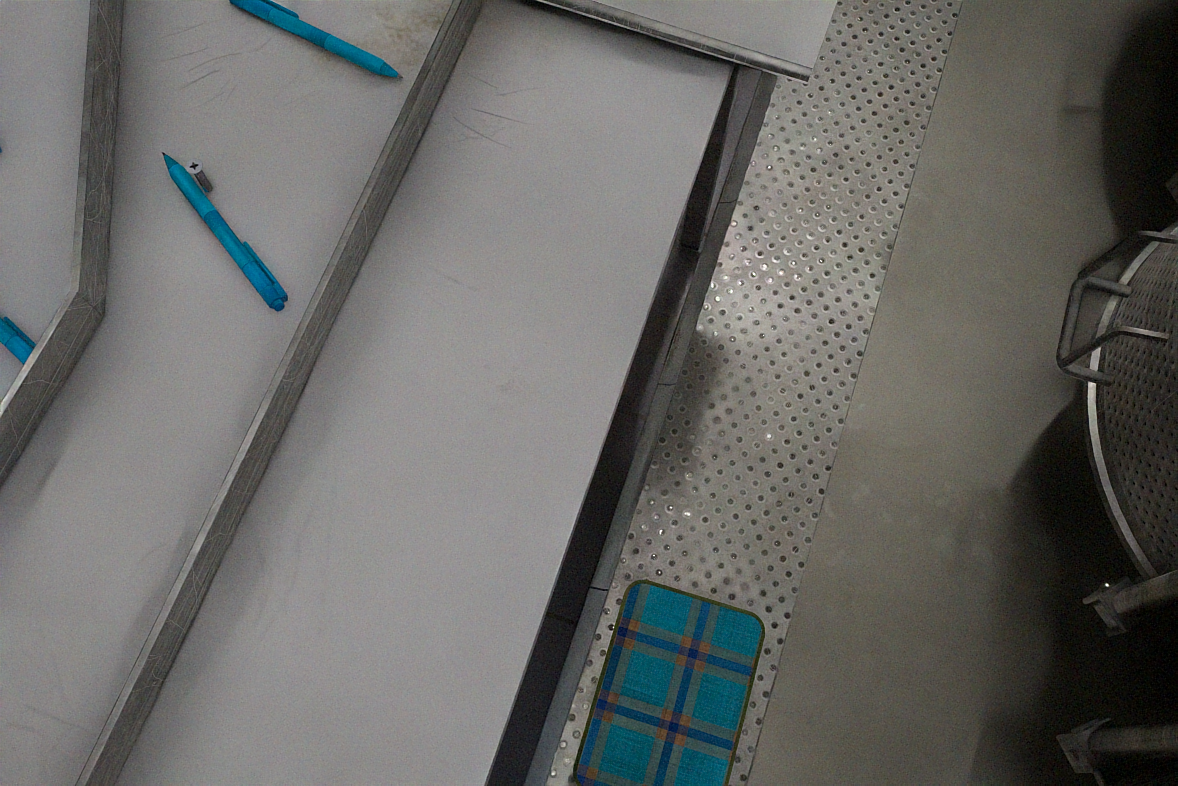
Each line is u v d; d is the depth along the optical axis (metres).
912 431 1.561
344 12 0.813
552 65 0.799
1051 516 1.524
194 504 0.698
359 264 0.740
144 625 0.674
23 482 0.702
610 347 0.731
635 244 0.755
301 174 0.771
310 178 0.769
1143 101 1.729
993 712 1.443
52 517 0.695
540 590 0.681
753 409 1.402
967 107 1.725
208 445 0.710
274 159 0.774
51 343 0.690
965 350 1.599
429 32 0.807
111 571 0.684
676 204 0.765
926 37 1.576
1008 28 1.771
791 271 1.462
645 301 0.742
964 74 1.744
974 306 1.621
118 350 0.729
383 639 0.672
